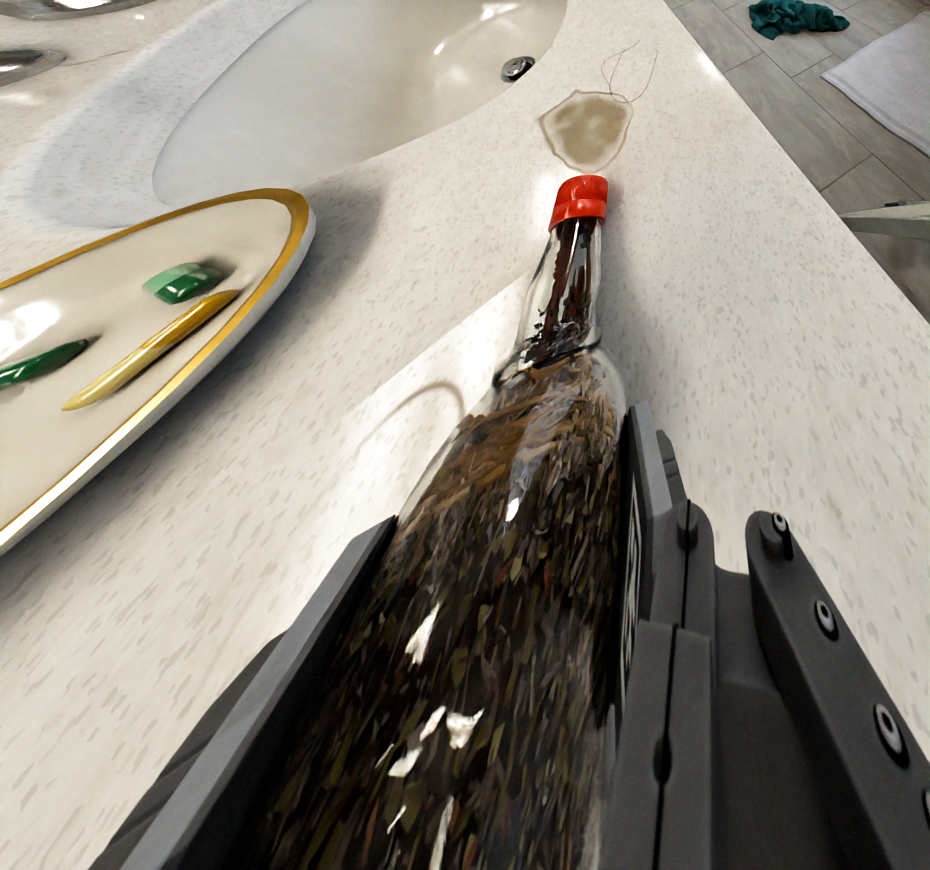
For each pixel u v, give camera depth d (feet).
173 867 0.186
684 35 0.794
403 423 0.402
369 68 1.274
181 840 0.189
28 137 0.741
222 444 0.426
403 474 0.383
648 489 0.253
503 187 0.550
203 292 0.499
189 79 0.910
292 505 0.391
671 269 0.444
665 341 0.402
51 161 0.720
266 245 0.526
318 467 0.400
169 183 0.773
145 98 0.847
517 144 0.606
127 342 0.484
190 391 0.459
